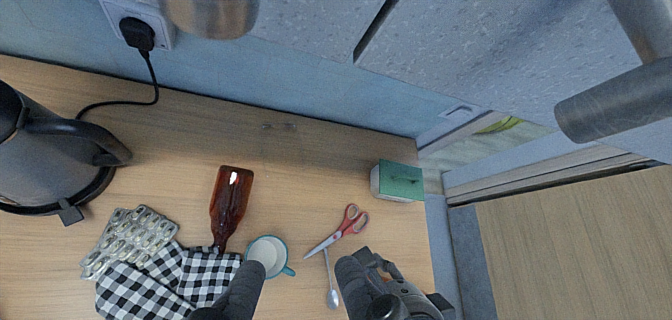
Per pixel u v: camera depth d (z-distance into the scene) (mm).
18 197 379
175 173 547
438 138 899
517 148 1597
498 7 74
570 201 1302
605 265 1154
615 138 161
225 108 642
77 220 429
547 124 143
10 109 306
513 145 2764
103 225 471
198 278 479
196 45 487
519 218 1516
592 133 57
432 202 2009
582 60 95
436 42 87
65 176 402
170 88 624
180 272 486
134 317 414
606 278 1146
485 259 1674
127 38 393
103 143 373
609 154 1198
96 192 470
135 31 382
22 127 307
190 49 496
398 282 316
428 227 1908
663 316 970
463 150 2385
